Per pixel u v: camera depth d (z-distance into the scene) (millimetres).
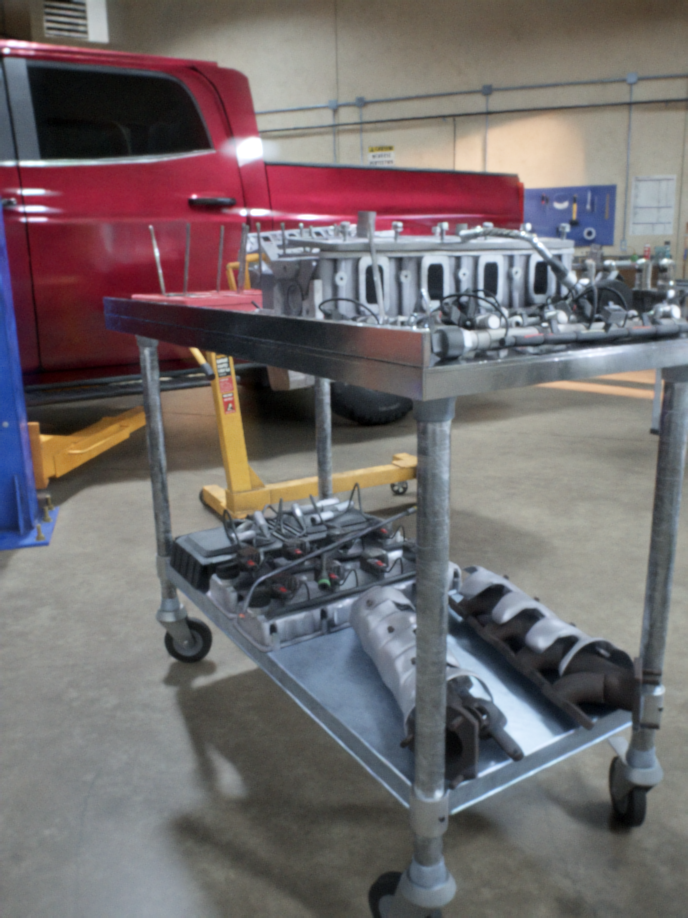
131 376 3964
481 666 1377
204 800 1487
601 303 1127
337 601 1529
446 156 8907
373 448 4215
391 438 4436
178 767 1588
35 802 1485
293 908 1227
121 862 1330
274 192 4070
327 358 959
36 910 1227
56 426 4997
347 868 1309
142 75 3770
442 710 1003
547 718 1215
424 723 1005
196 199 3814
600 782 1507
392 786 1115
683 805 1432
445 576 954
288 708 1793
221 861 1330
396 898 1113
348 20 8908
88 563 2691
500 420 4847
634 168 8224
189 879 1291
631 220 8364
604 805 1442
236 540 1753
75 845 1371
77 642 2127
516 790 1493
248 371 6103
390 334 837
